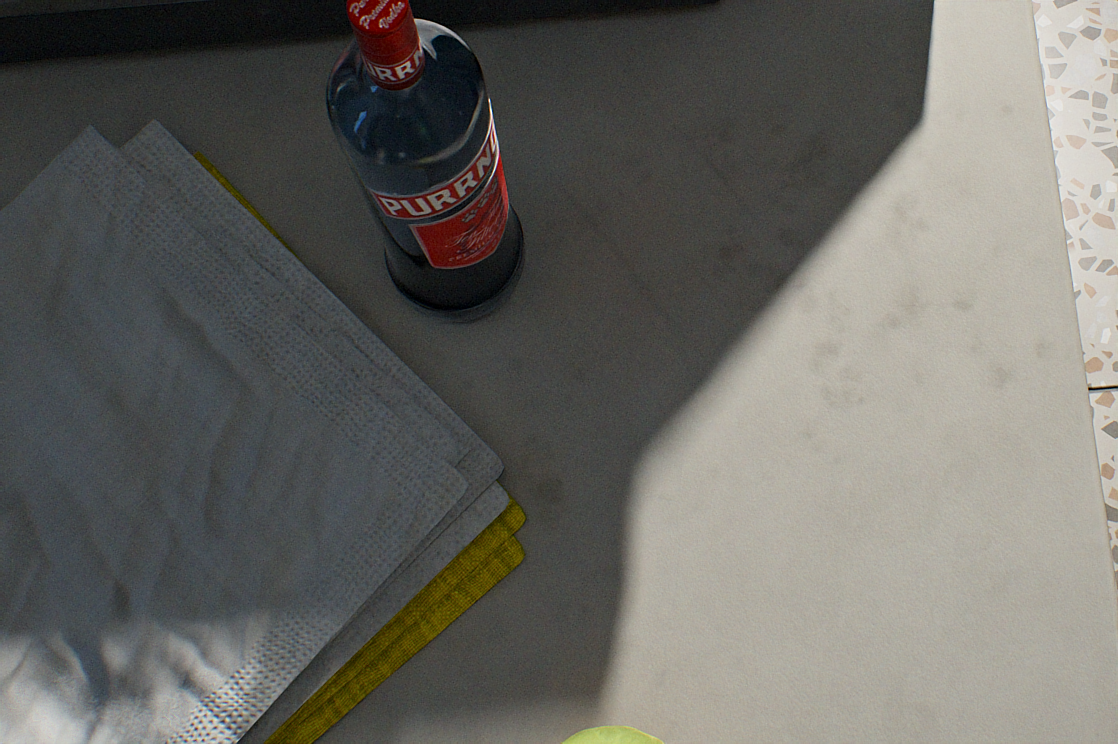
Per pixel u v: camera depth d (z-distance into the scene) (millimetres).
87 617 642
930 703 640
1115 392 1622
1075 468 666
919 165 703
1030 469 666
